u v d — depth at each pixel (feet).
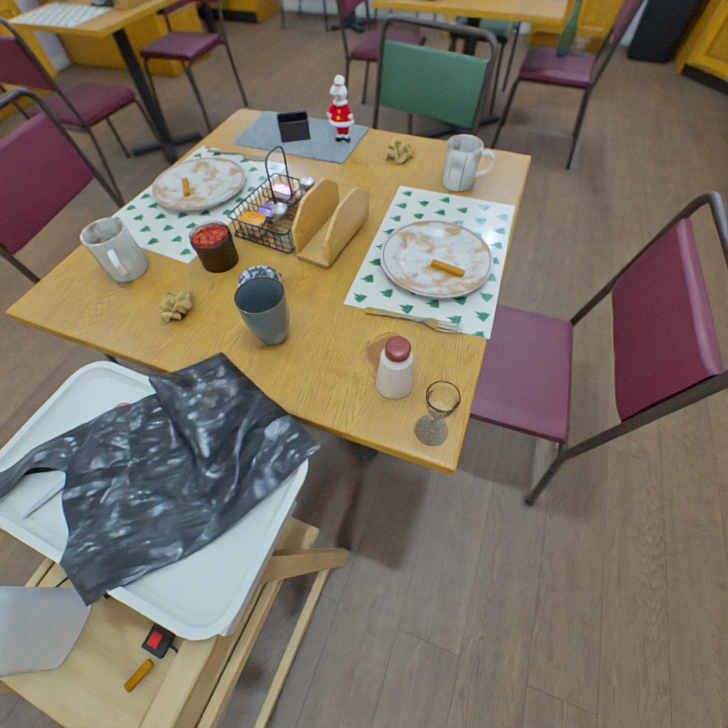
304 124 3.311
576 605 3.500
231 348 2.178
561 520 3.913
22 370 5.081
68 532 1.615
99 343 2.218
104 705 1.815
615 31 5.979
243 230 2.762
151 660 1.903
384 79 4.622
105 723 1.778
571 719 3.062
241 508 1.637
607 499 4.016
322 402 1.975
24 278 6.072
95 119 6.071
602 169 7.452
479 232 2.691
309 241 2.619
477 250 2.511
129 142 8.423
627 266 2.934
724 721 3.022
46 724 3.099
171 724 1.365
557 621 3.436
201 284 2.467
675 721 3.034
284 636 3.419
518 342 3.334
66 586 2.100
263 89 9.786
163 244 2.691
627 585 3.577
